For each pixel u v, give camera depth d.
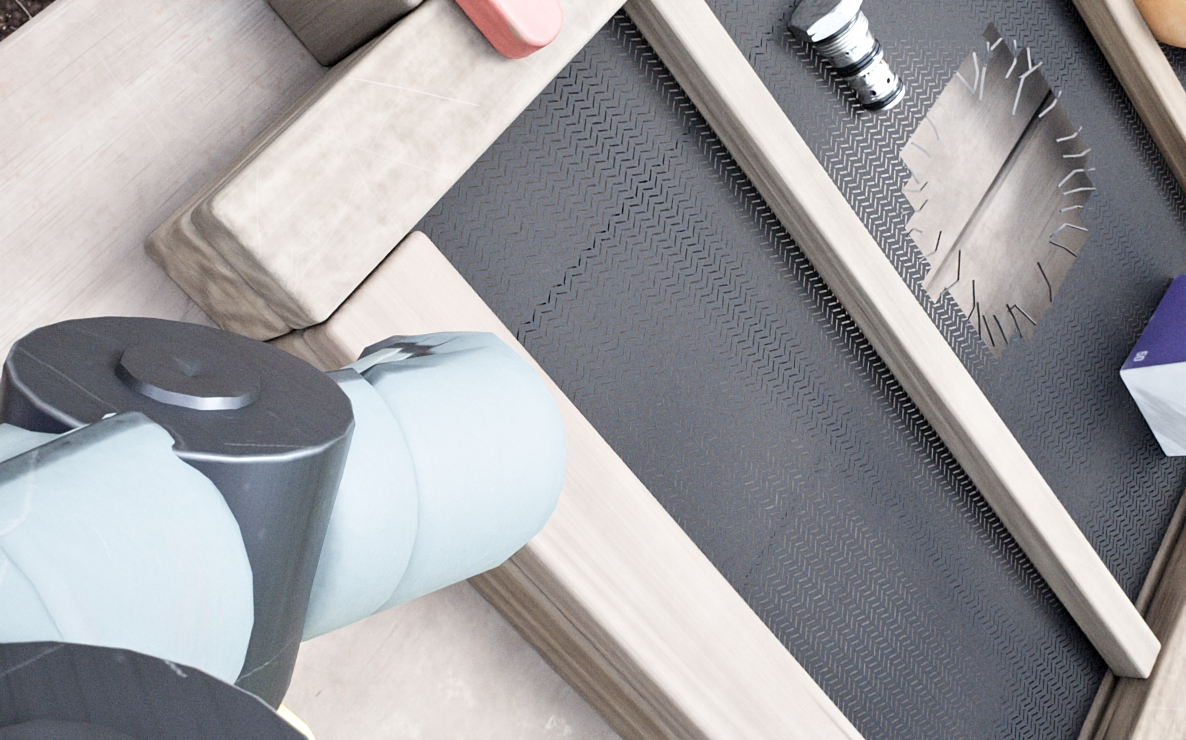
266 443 0.057
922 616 0.515
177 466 0.053
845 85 0.521
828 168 0.462
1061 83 0.612
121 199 0.346
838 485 0.494
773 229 0.442
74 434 0.051
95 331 0.063
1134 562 0.548
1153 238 0.583
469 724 0.391
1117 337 0.558
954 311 0.495
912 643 0.462
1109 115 0.573
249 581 0.055
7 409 0.056
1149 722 0.503
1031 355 0.521
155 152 0.352
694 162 0.424
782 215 0.433
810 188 0.426
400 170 0.333
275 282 0.313
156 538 0.050
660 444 0.404
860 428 0.458
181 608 0.050
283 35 0.378
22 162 0.332
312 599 0.065
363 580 0.066
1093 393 0.544
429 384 0.072
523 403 0.077
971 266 0.556
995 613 0.491
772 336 0.437
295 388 0.064
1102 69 0.573
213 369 0.062
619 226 0.403
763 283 0.437
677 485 0.406
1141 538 0.553
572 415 0.357
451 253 0.366
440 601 0.389
